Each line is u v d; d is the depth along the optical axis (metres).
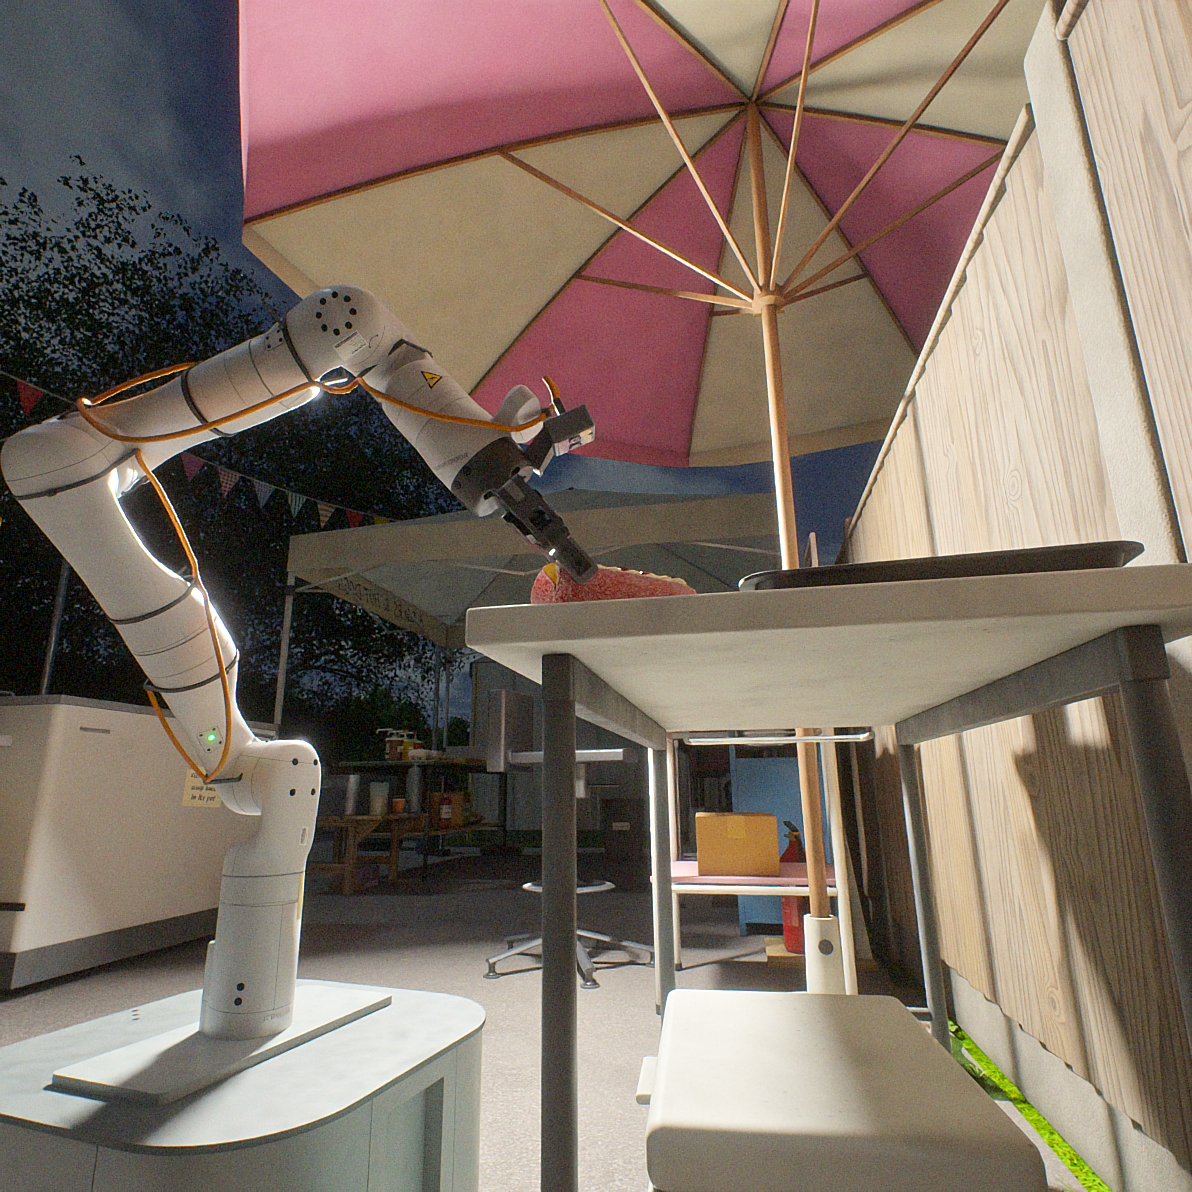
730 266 2.621
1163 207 0.739
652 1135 0.524
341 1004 0.913
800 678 0.754
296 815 0.866
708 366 3.016
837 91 2.040
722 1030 0.724
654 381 3.025
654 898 1.931
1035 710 0.711
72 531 0.682
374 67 1.680
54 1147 0.603
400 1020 0.879
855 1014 0.771
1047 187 1.004
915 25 1.824
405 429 0.645
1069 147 0.904
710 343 2.922
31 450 0.643
